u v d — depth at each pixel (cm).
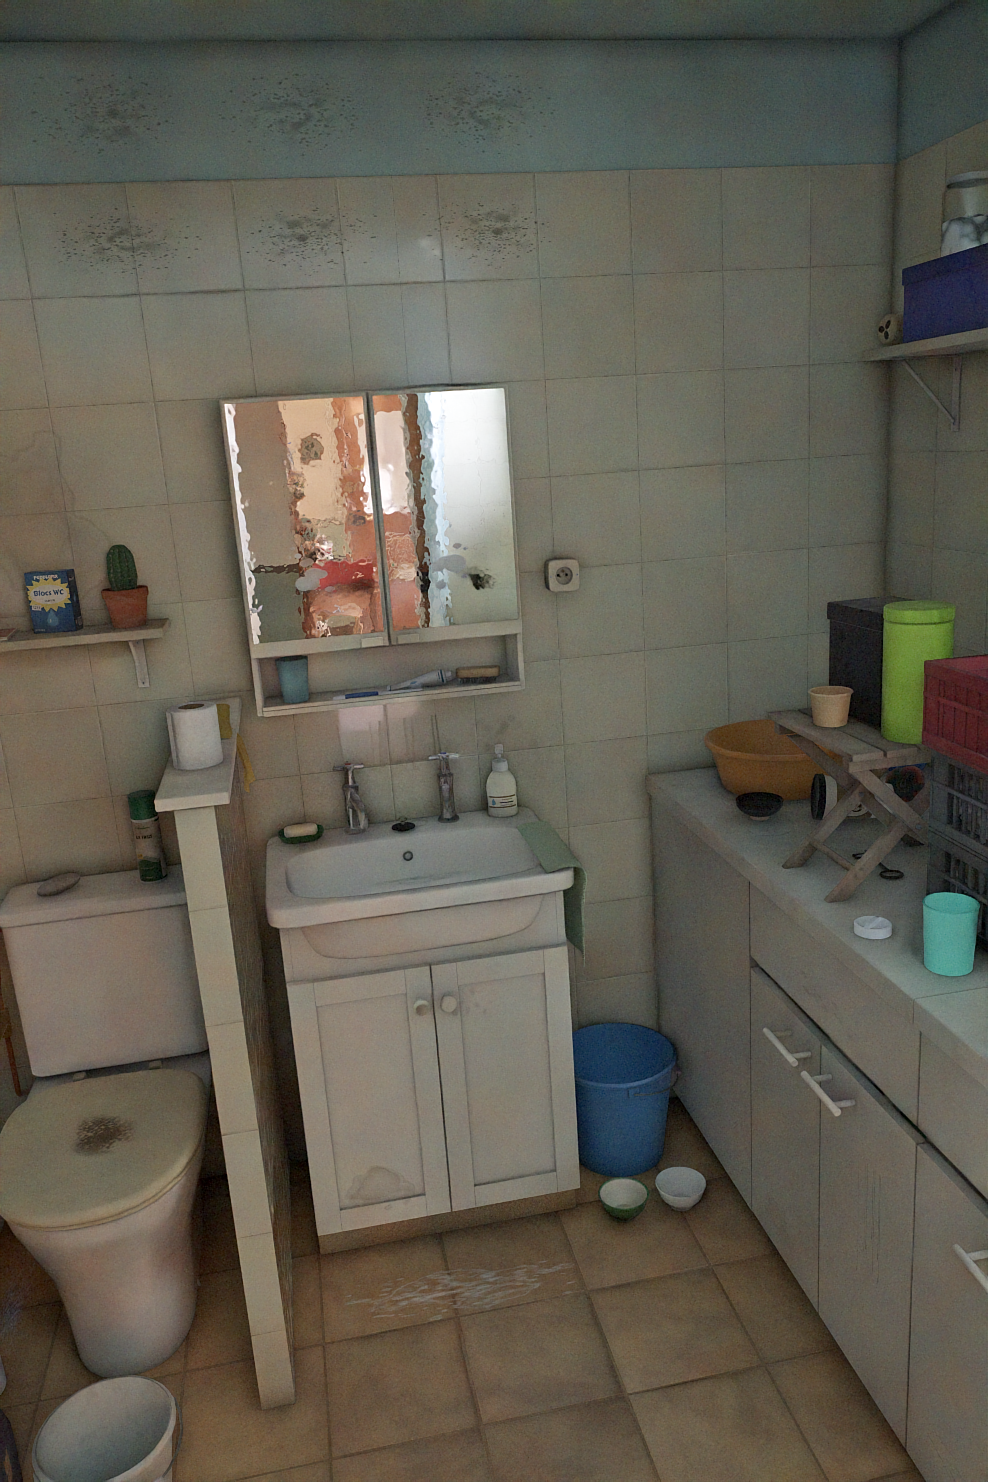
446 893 212.1
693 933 243.9
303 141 217.5
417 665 245.6
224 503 230.3
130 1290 201.9
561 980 226.4
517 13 206.8
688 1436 188.9
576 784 260.3
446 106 220.9
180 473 227.3
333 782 249.0
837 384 249.3
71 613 221.9
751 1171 225.3
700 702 261.3
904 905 181.7
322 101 216.4
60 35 202.8
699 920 239.0
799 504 254.3
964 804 163.3
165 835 244.5
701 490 249.1
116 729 237.1
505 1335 213.0
